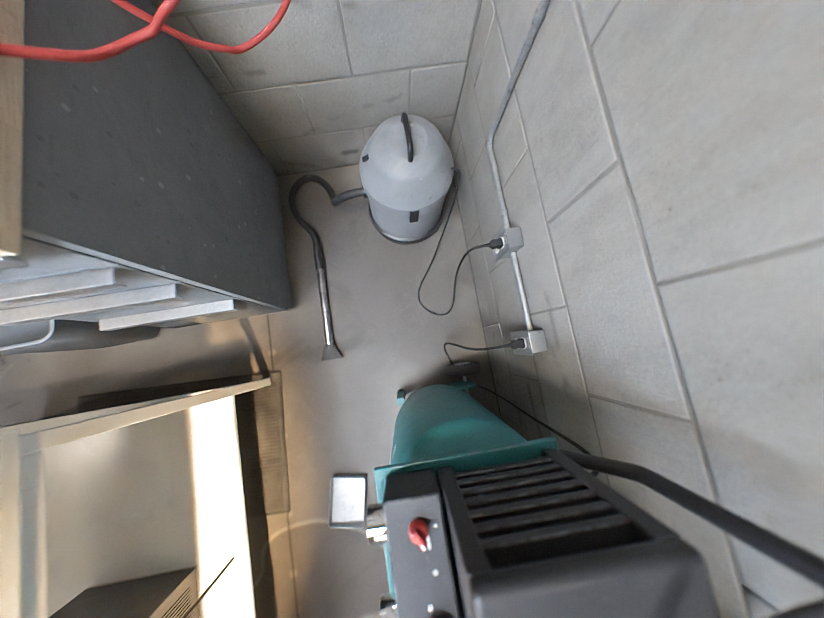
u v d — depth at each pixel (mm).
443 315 1182
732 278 283
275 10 675
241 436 1102
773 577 289
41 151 369
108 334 949
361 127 1067
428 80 919
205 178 710
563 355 611
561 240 553
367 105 975
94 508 864
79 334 859
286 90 875
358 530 1071
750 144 254
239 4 654
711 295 304
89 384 1132
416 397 863
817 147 216
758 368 274
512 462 401
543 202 594
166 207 567
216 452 888
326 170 1263
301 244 1217
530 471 369
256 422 1110
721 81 267
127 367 1142
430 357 1159
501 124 723
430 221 1046
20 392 1125
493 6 669
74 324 843
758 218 257
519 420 936
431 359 1158
